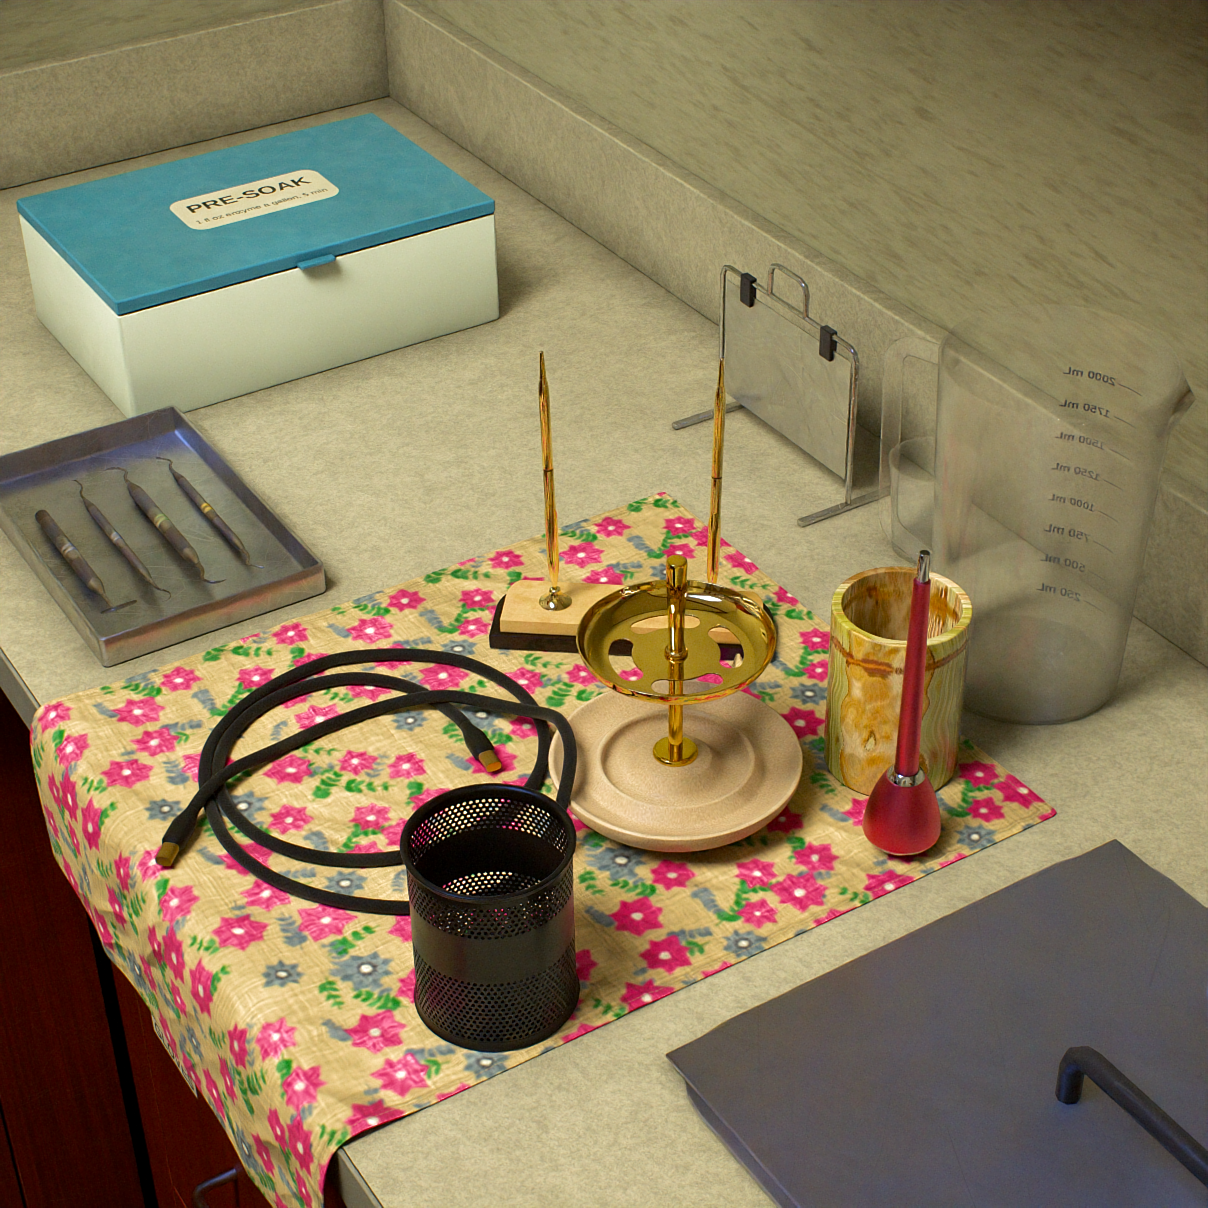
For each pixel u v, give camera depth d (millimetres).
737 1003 1104
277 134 1997
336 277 1602
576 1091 1057
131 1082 2280
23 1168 1701
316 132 1749
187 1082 1491
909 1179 1002
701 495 1491
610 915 1155
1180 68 1213
